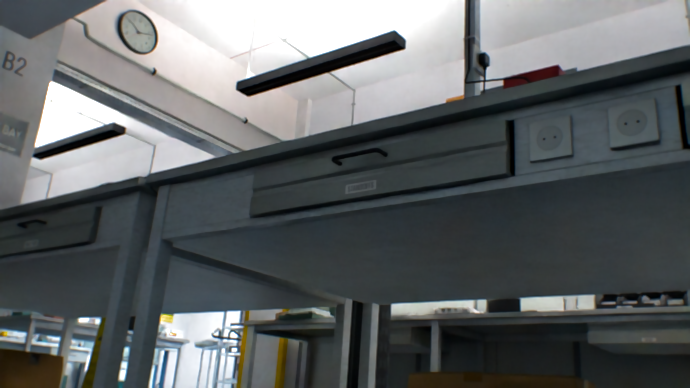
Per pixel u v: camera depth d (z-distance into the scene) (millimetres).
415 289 2350
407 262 1952
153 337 1807
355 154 1470
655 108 1151
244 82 4866
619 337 3535
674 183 1201
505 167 1279
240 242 1854
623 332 3537
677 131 1124
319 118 6339
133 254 1958
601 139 1200
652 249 1636
